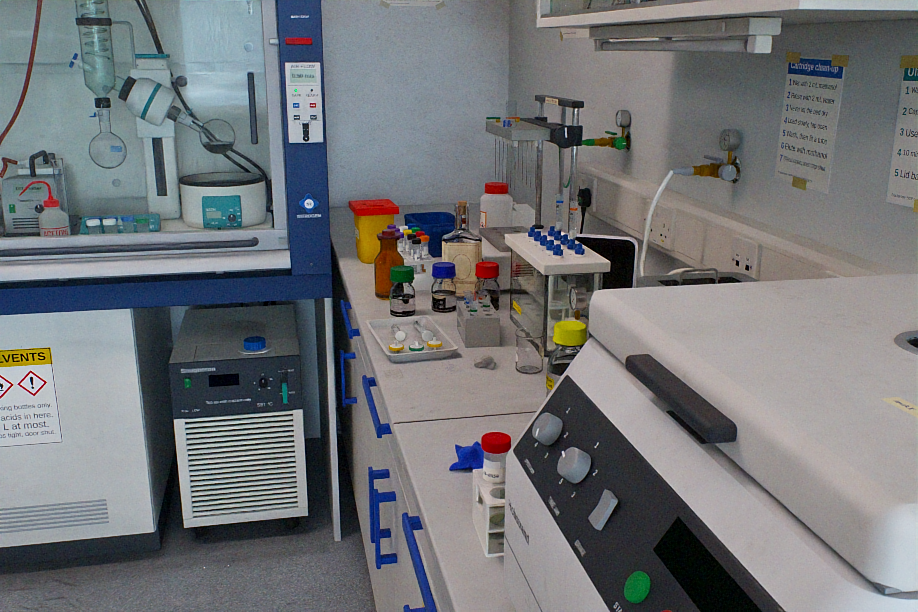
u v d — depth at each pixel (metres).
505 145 3.282
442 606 1.178
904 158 1.216
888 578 0.453
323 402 2.953
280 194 2.342
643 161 2.079
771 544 0.528
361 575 2.530
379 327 1.823
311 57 2.219
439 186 3.275
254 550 2.655
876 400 0.586
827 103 1.378
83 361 2.378
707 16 1.111
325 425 2.896
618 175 2.164
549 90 2.748
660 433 0.678
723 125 1.701
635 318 0.767
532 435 0.845
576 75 2.499
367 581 2.502
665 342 0.706
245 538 2.720
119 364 2.400
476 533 1.056
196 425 2.555
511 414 1.400
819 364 0.653
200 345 2.641
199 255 2.327
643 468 0.671
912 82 1.193
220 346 2.632
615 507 0.675
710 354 0.673
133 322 2.393
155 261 2.287
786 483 0.530
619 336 0.781
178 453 2.565
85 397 2.406
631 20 1.319
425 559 1.309
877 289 0.860
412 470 1.213
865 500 0.464
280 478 2.664
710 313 0.778
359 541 2.705
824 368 0.645
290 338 2.707
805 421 0.552
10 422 2.383
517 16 3.051
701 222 1.696
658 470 0.657
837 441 0.524
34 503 2.460
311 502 2.936
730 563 0.546
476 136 3.251
